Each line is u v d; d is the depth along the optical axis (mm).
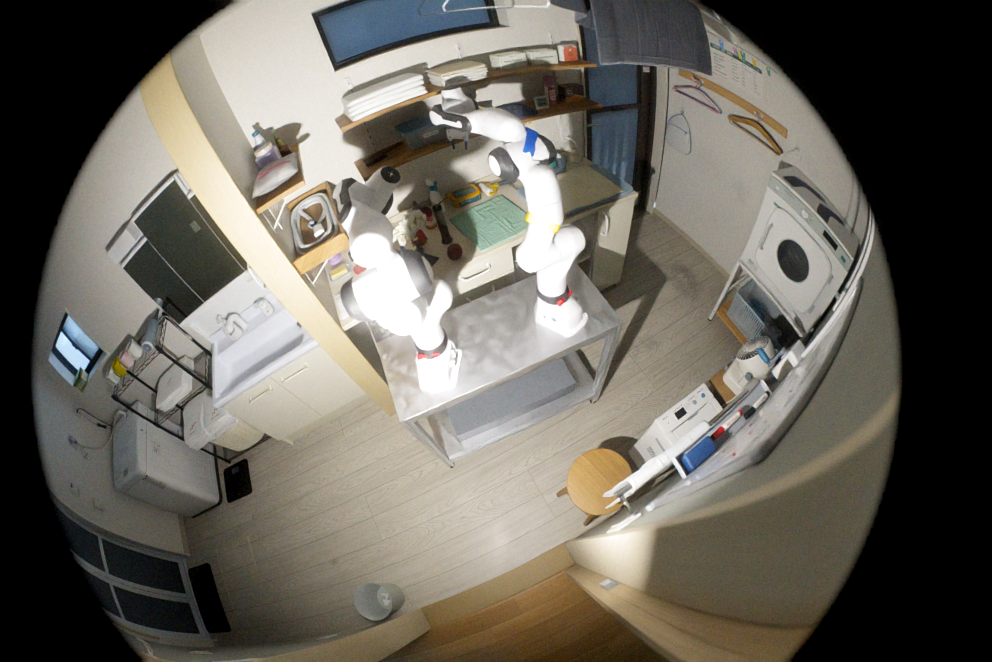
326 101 1116
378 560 1798
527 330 1383
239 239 927
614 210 1694
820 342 497
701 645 200
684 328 2113
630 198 1632
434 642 1513
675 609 343
